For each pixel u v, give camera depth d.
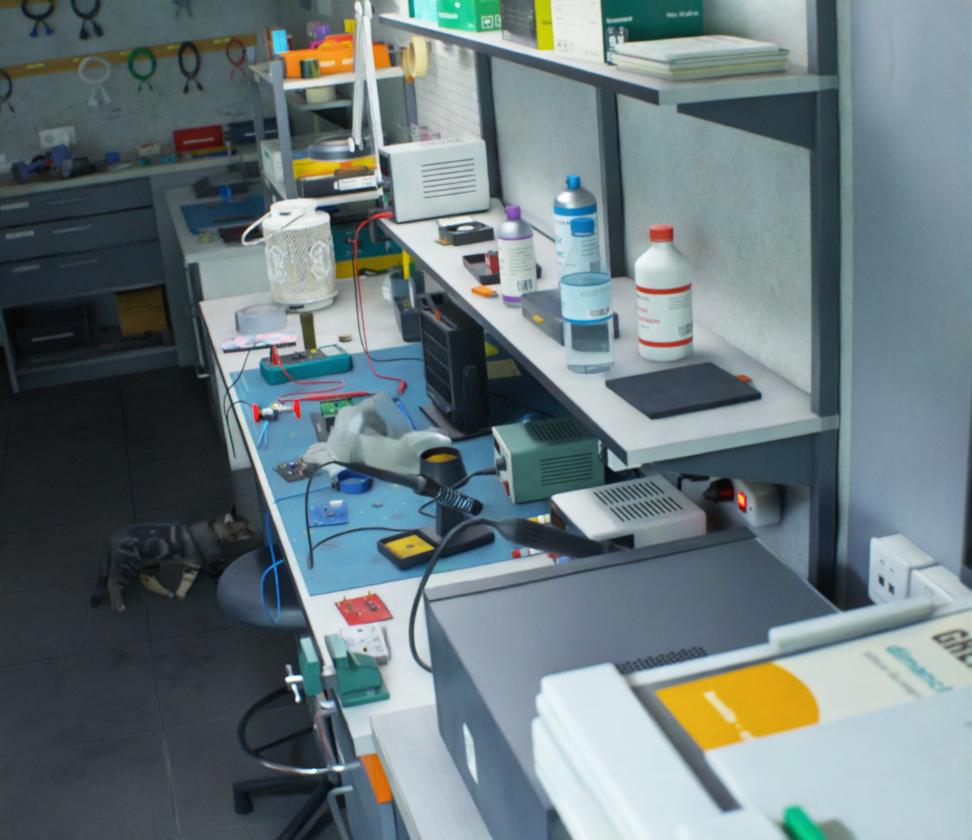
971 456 1.205
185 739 3.208
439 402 2.559
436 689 1.503
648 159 2.100
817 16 1.461
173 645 3.638
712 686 0.889
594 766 0.805
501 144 2.873
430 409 2.624
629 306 2.119
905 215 1.425
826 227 1.553
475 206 2.796
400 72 3.482
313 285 3.323
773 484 1.852
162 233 5.668
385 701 1.703
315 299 3.334
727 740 0.830
